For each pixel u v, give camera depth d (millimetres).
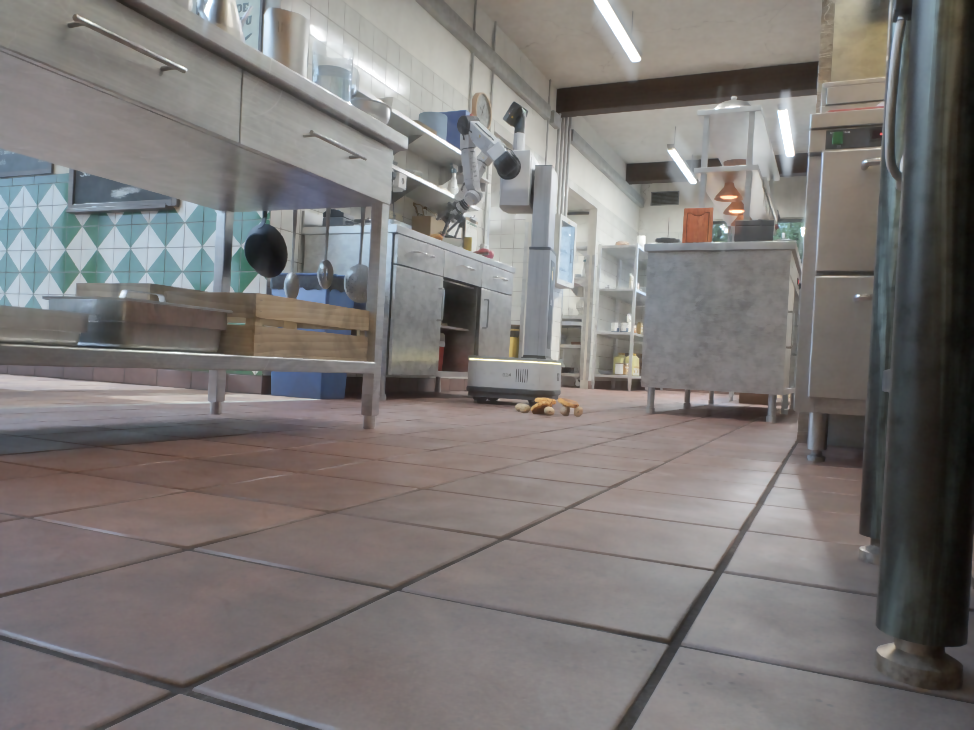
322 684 483
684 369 3998
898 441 544
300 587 684
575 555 856
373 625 595
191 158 1859
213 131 1634
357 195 2179
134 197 4283
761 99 6975
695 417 3934
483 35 6056
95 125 1623
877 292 897
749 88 6874
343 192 2149
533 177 4300
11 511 928
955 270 522
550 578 755
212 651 526
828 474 1751
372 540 876
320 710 447
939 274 526
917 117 541
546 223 4236
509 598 682
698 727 451
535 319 4234
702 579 782
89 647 521
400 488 1243
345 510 1040
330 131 2005
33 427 1850
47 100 1473
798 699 498
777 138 8827
